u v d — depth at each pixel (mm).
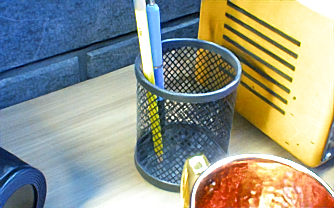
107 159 445
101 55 554
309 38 382
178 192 415
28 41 491
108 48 557
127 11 544
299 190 322
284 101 426
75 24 513
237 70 391
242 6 431
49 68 523
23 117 487
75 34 519
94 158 446
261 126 462
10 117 486
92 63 552
